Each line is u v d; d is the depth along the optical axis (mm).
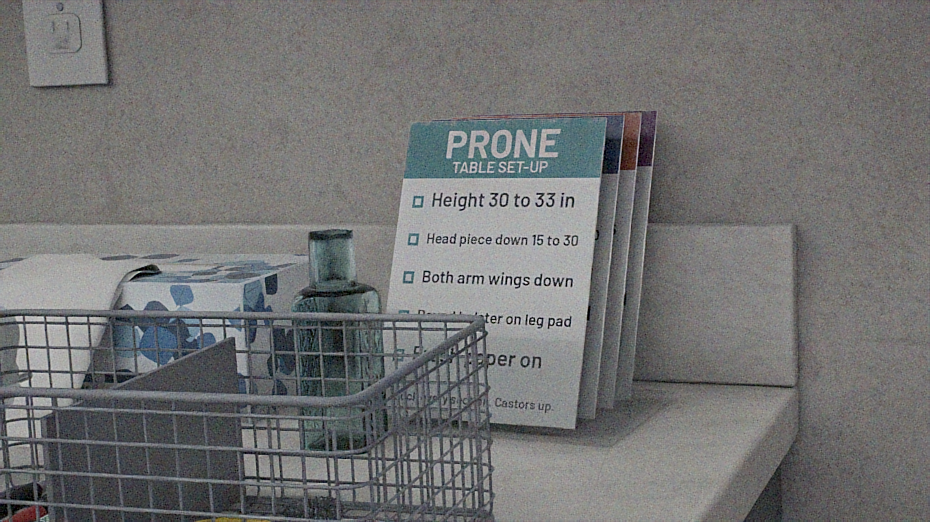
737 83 878
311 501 667
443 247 838
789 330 869
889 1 838
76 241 1059
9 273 886
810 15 856
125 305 862
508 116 890
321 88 986
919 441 869
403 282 844
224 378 671
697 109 890
